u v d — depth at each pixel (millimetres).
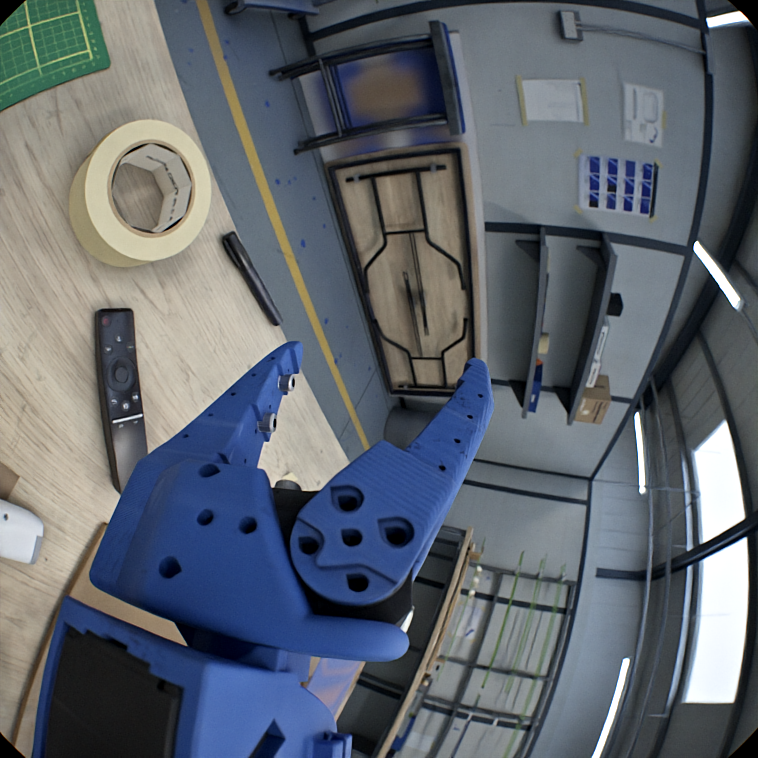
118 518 54
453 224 1650
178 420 305
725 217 2913
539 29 791
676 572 3255
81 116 141
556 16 706
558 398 2190
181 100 220
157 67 179
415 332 2177
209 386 340
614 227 1335
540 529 2721
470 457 79
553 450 2792
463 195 1478
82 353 204
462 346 2254
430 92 1176
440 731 1645
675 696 1736
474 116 1242
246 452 87
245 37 853
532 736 1415
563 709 2782
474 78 1095
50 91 104
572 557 2442
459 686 1912
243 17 789
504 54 952
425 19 927
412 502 54
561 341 1981
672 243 1212
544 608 2204
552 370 2177
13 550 124
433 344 2306
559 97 1004
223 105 919
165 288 271
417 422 2769
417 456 76
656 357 1710
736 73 1255
